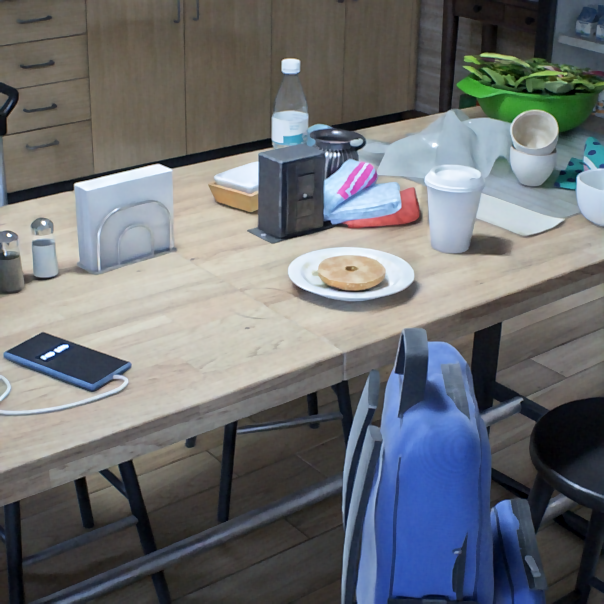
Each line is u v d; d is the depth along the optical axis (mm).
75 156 4568
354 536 1067
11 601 2137
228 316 1501
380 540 1080
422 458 1014
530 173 1978
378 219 1802
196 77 4804
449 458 1015
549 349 3515
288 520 2671
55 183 4656
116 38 4492
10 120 4326
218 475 2838
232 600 2399
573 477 1648
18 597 2134
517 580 1133
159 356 1393
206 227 1796
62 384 1322
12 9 4164
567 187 1999
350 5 5194
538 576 1127
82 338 1433
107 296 1550
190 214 1849
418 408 1050
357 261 1619
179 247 1718
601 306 3816
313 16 5082
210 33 4768
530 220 1844
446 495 1018
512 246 1752
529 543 1185
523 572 1141
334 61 5254
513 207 1896
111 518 2657
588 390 3277
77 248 1706
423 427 1027
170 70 4709
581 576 2065
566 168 2101
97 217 1593
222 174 1888
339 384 2648
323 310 1525
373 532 1114
